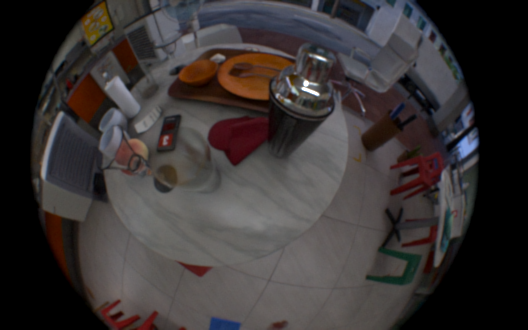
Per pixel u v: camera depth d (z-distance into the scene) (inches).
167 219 8.90
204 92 13.41
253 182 10.37
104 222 29.33
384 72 31.82
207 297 25.28
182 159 10.82
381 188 39.54
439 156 21.87
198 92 13.42
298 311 23.42
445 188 9.64
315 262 30.86
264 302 25.56
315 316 21.59
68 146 13.68
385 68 30.71
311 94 4.61
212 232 8.84
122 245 27.68
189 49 49.04
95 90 31.67
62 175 10.31
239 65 14.63
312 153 11.44
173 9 22.86
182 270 28.34
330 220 35.76
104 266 20.27
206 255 8.13
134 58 46.69
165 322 15.97
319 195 10.10
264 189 10.20
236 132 11.04
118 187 9.37
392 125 29.99
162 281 25.43
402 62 20.71
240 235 8.87
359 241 32.51
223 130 11.68
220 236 8.77
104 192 31.32
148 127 11.93
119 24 22.80
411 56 15.17
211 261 7.97
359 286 24.98
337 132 12.45
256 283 28.42
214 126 11.87
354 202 37.75
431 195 31.82
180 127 12.00
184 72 12.97
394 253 21.75
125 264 24.67
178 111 12.75
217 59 15.00
